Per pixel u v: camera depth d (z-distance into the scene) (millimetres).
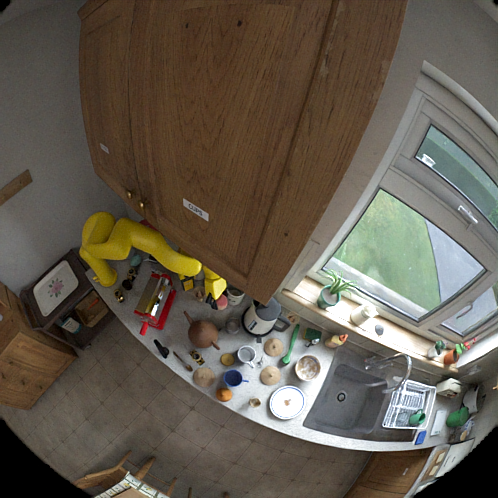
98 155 611
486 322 467
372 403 674
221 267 498
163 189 452
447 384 506
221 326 904
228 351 816
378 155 440
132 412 872
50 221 923
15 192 579
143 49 252
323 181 240
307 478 548
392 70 303
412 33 211
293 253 336
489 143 268
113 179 624
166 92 288
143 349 1346
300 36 156
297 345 887
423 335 773
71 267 1043
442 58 201
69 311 1203
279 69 190
